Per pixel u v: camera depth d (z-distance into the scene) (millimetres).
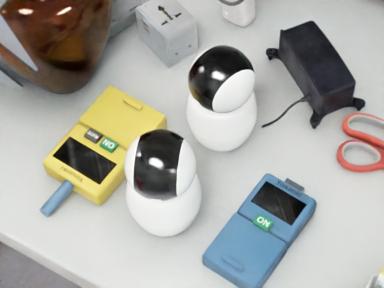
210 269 859
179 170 788
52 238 887
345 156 929
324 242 872
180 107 974
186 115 912
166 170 783
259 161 930
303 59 937
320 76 925
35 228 894
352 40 1020
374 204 894
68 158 910
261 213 866
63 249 879
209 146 915
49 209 883
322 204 897
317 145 938
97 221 896
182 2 1064
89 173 898
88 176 896
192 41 997
